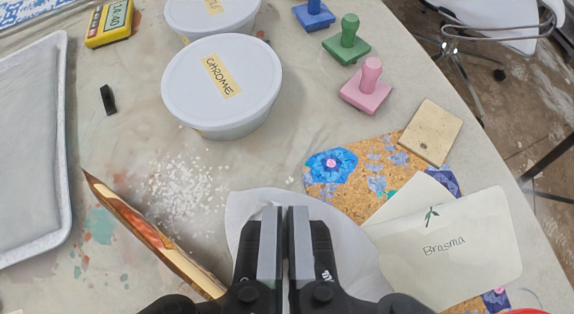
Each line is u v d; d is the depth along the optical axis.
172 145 0.330
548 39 1.570
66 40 0.388
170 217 0.295
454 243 0.240
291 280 0.084
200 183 0.311
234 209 0.292
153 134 0.337
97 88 0.369
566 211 1.082
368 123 0.342
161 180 0.312
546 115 1.304
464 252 0.240
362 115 0.346
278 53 0.388
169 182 0.312
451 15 0.938
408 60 0.384
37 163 0.306
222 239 0.287
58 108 0.330
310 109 0.350
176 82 0.308
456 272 0.248
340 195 0.302
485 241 0.235
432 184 0.288
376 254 0.248
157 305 0.072
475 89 1.360
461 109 0.351
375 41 0.399
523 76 1.413
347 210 0.295
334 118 0.344
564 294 0.250
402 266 0.264
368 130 0.338
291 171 0.317
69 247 0.278
